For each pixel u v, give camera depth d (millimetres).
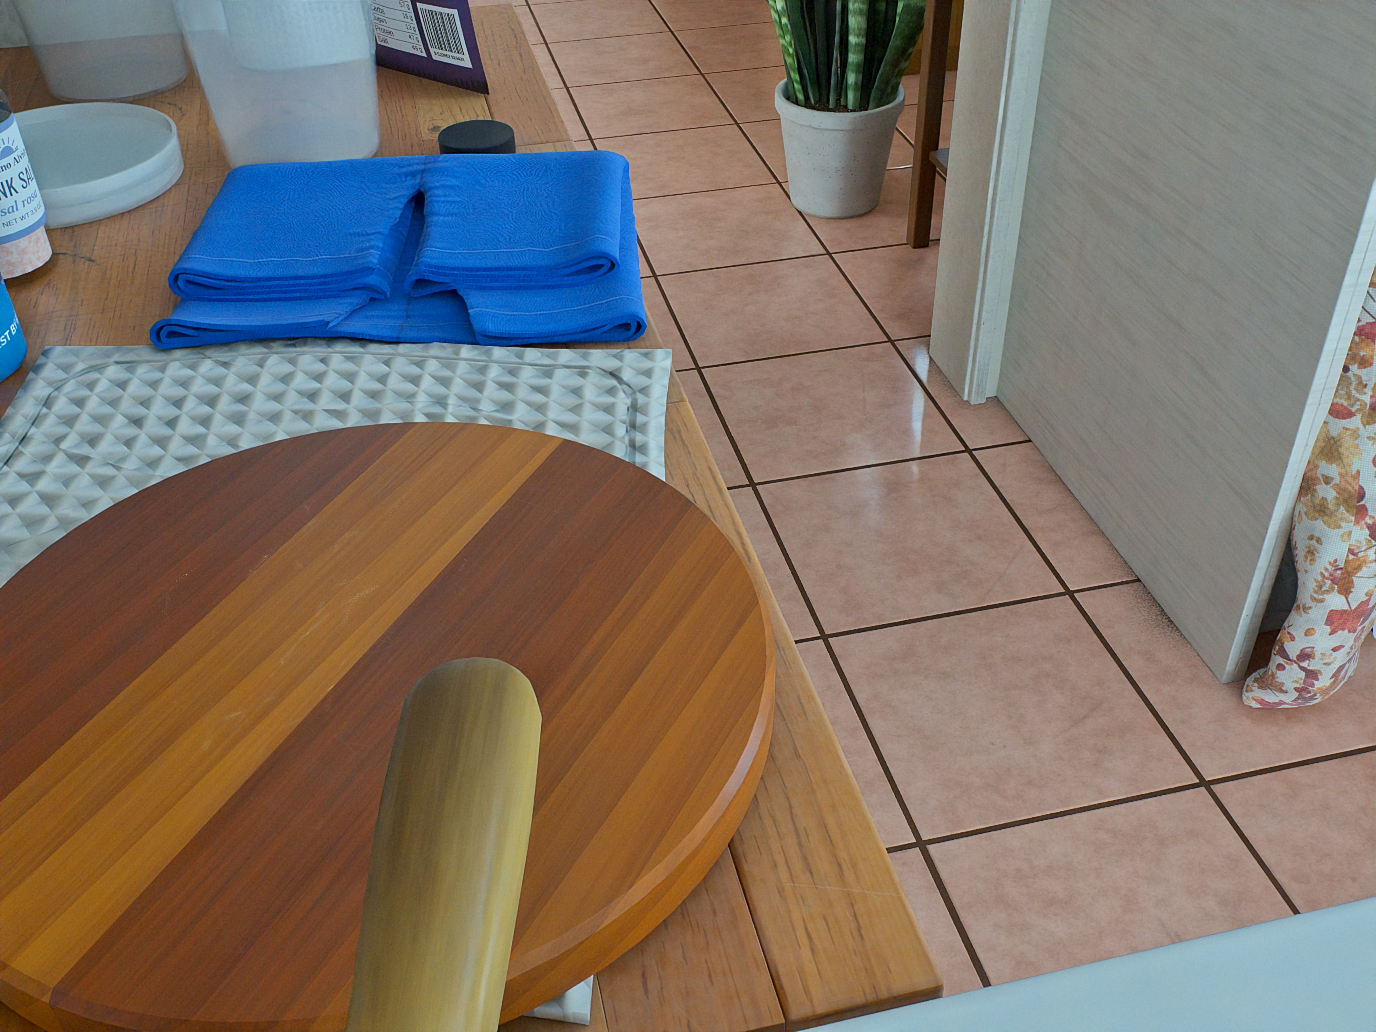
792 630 1747
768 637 387
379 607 400
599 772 347
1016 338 2073
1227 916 1391
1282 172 1389
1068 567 1839
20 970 303
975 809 1508
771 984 327
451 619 395
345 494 445
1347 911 320
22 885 322
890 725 1612
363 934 179
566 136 753
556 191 655
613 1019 321
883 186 2833
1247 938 314
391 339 561
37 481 489
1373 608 1496
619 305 570
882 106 2615
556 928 309
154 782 347
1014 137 1896
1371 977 305
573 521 431
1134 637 1726
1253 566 1550
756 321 2389
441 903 180
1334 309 1344
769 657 381
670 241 2645
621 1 3868
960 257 2094
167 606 402
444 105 794
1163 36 1560
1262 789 1524
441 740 200
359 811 338
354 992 174
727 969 331
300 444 469
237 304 587
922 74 2414
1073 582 1814
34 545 461
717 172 2904
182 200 694
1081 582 1813
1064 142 1829
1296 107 1352
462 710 204
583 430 509
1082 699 1641
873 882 351
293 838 332
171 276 585
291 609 400
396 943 176
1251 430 1513
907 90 3272
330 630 392
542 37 3634
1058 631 1738
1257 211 1440
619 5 3839
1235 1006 300
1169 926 1383
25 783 348
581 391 531
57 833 334
